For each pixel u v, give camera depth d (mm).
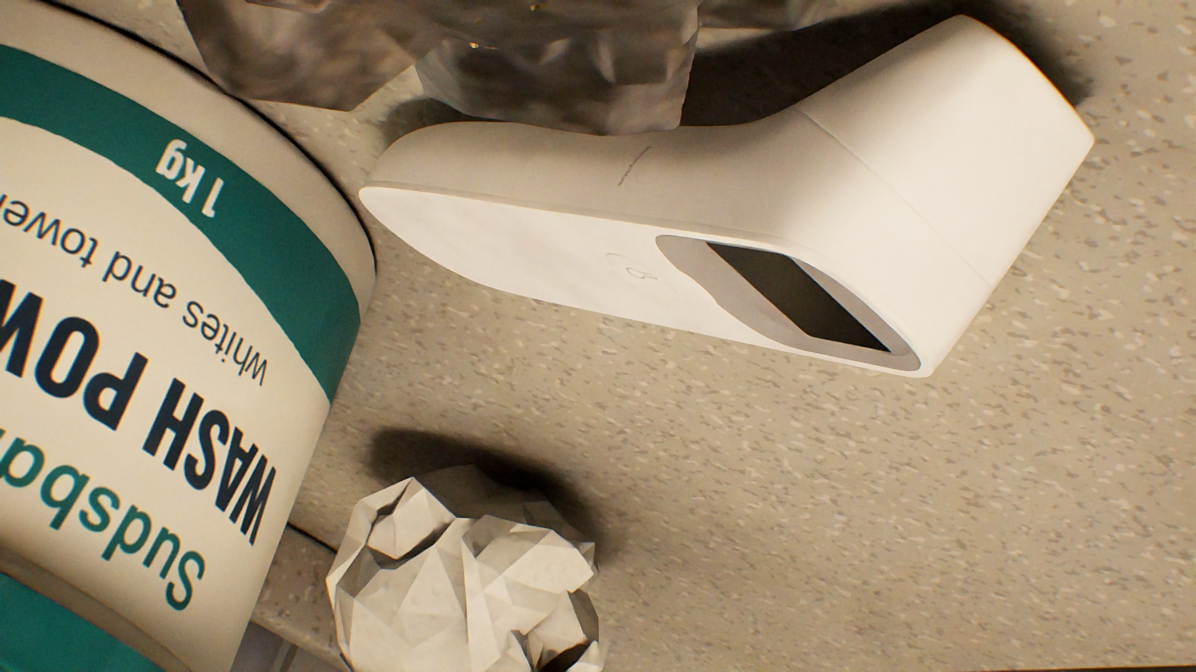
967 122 304
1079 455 438
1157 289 371
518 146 365
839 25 336
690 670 666
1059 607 514
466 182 369
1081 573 491
